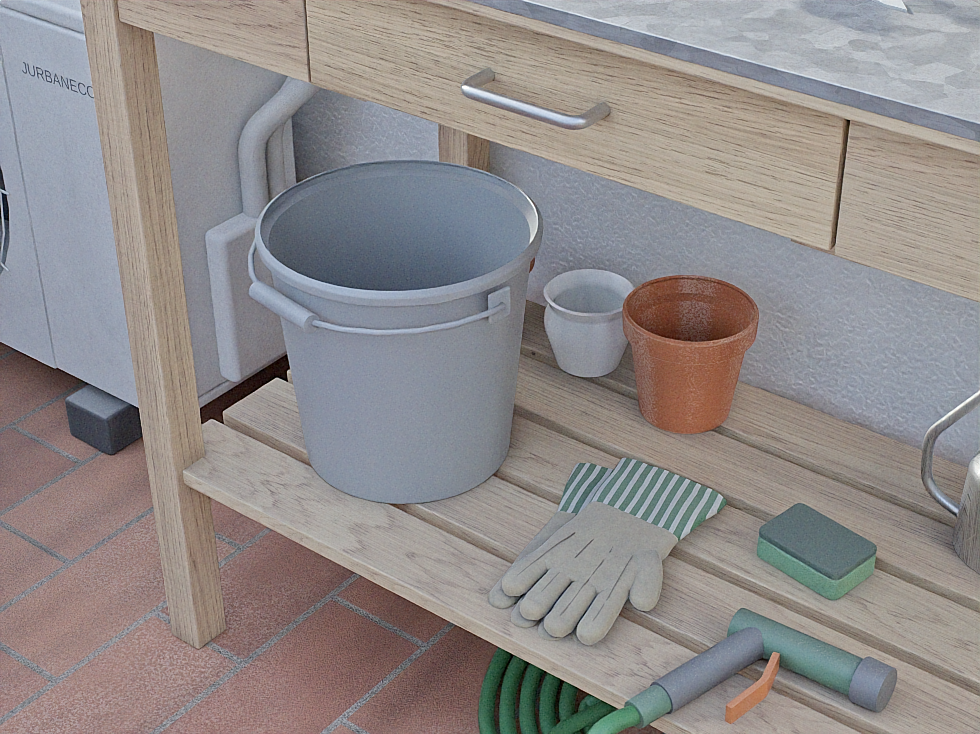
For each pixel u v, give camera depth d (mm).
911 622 1530
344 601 1919
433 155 2073
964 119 980
